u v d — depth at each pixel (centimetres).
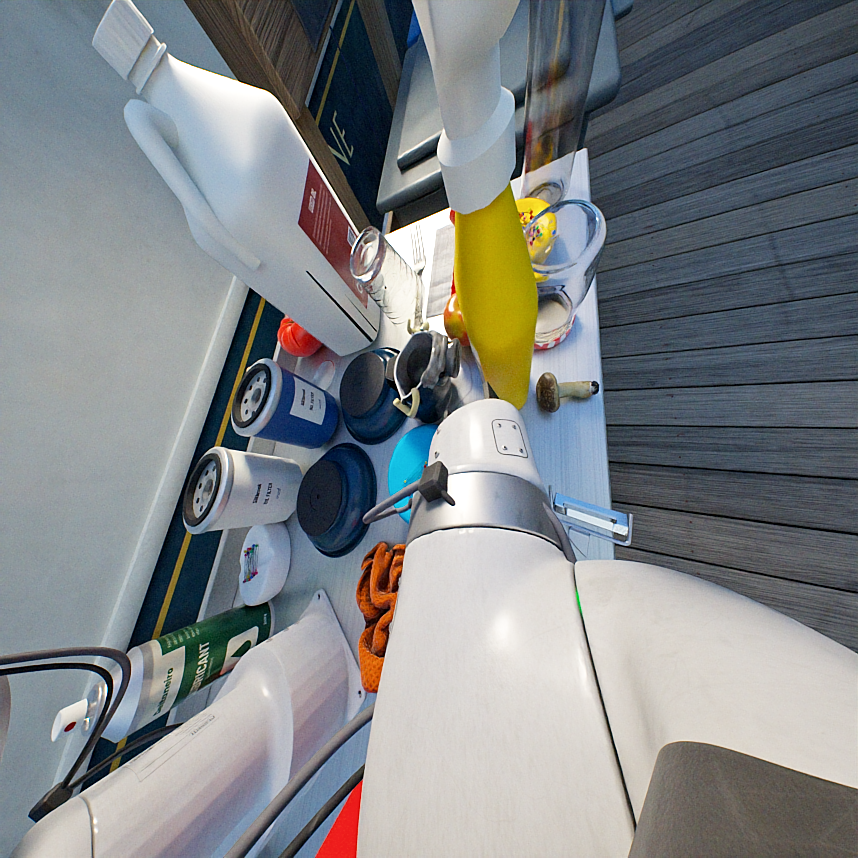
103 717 14.9
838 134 85.1
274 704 20.2
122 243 48.7
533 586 6.2
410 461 25.8
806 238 82.1
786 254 83.3
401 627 7.0
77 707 19.3
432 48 5.9
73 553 43.8
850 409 68.7
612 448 91.0
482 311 12.9
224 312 64.2
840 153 83.6
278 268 24.6
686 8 124.5
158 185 53.3
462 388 28.7
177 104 18.1
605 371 98.6
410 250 39.6
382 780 5.2
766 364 78.6
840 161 83.1
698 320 89.4
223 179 19.3
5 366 37.8
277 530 33.8
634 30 135.5
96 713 19.5
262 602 31.0
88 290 45.0
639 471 85.7
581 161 29.4
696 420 82.6
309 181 26.1
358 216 54.1
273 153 22.0
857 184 79.7
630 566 5.6
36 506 40.4
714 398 82.1
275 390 25.9
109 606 47.7
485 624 5.7
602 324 103.7
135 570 50.1
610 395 95.7
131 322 49.9
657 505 81.4
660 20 129.6
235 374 67.7
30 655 12.2
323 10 41.4
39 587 40.8
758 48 104.2
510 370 16.4
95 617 46.2
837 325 73.9
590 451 21.3
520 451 10.3
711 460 78.5
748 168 94.7
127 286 49.3
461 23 5.1
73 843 11.7
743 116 100.2
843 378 70.8
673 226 101.9
